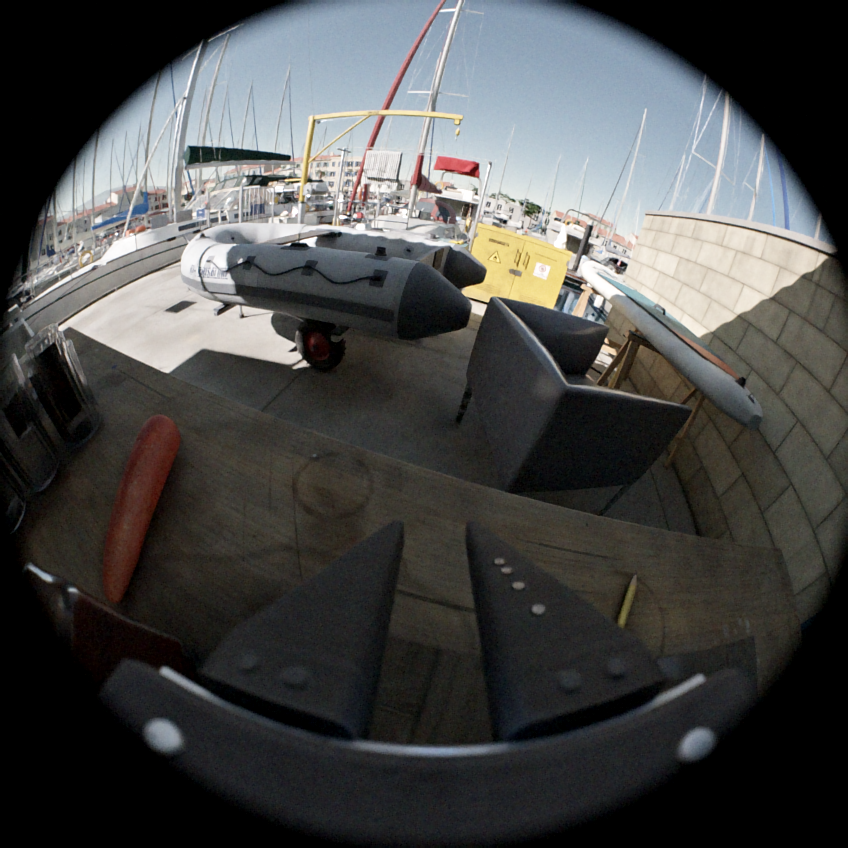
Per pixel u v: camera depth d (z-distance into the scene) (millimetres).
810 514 444
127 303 2276
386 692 111
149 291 2596
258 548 161
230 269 1182
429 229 6328
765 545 678
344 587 62
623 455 888
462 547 194
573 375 1301
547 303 3123
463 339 2466
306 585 60
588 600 169
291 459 222
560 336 1183
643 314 1352
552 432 756
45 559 64
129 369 255
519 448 855
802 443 590
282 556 162
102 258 3088
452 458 1424
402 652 132
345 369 1827
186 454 197
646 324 1281
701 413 1503
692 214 1538
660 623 149
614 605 165
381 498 213
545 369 755
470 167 2621
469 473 1371
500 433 991
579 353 1247
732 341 1227
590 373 2519
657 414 775
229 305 1486
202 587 128
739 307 1137
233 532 164
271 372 1676
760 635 108
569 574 185
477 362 1262
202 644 101
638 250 2722
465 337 2506
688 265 1732
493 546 87
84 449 154
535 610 51
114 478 153
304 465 221
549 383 730
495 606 56
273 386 1580
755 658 88
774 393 833
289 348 1914
